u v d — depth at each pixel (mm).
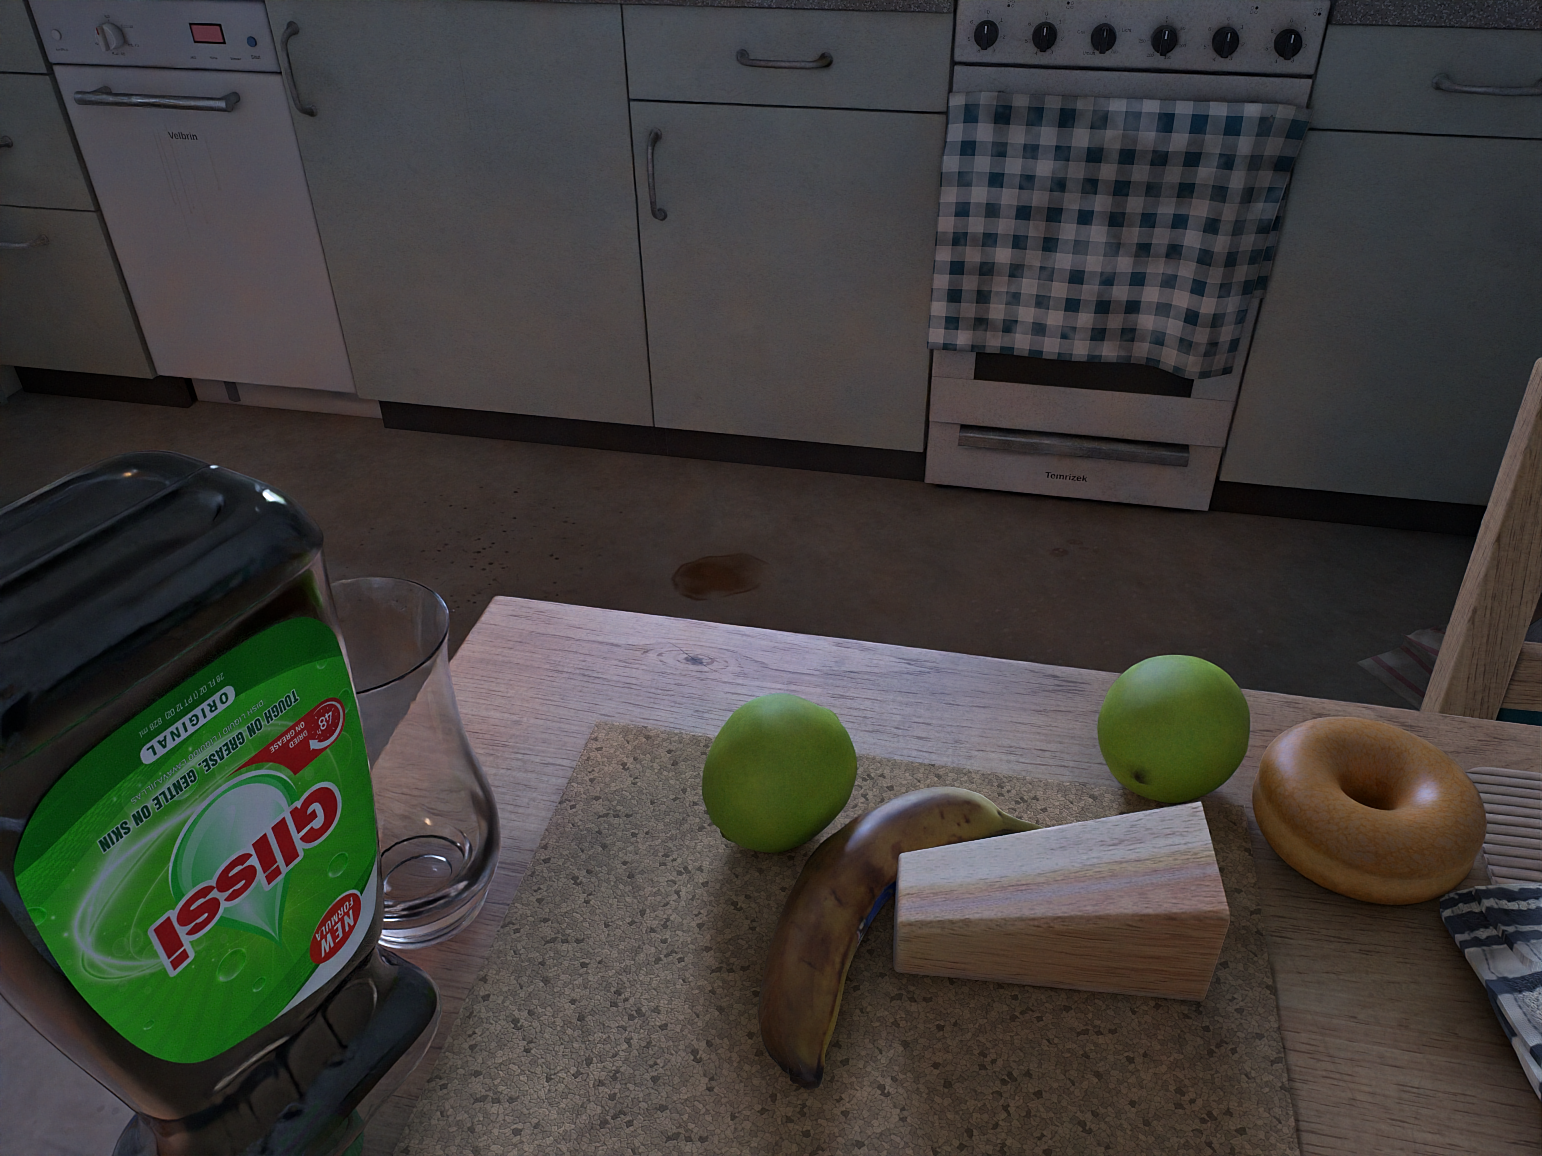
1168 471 2049
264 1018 338
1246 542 2069
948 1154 428
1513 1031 443
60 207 2230
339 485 2267
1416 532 2087
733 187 1930
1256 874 533
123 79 2062
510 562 2052
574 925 511
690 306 2068
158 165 2143
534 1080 453
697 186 1942
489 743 609
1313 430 1954
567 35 1849
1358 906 518
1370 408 1913
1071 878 463
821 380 2095
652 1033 469
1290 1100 442
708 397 2164
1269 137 1654
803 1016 447
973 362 2001
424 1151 431
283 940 335
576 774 584
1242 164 1665
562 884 529
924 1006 477
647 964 495
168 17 1976
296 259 2193
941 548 2068
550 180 1991
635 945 502
